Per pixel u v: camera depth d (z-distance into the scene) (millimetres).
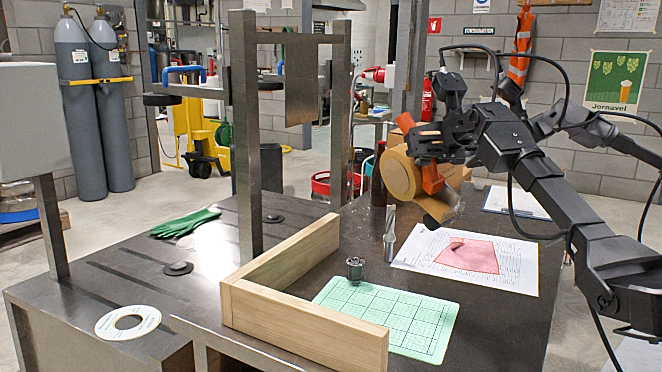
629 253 474
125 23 4159
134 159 4480
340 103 1619
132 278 1454
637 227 3544
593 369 1994
